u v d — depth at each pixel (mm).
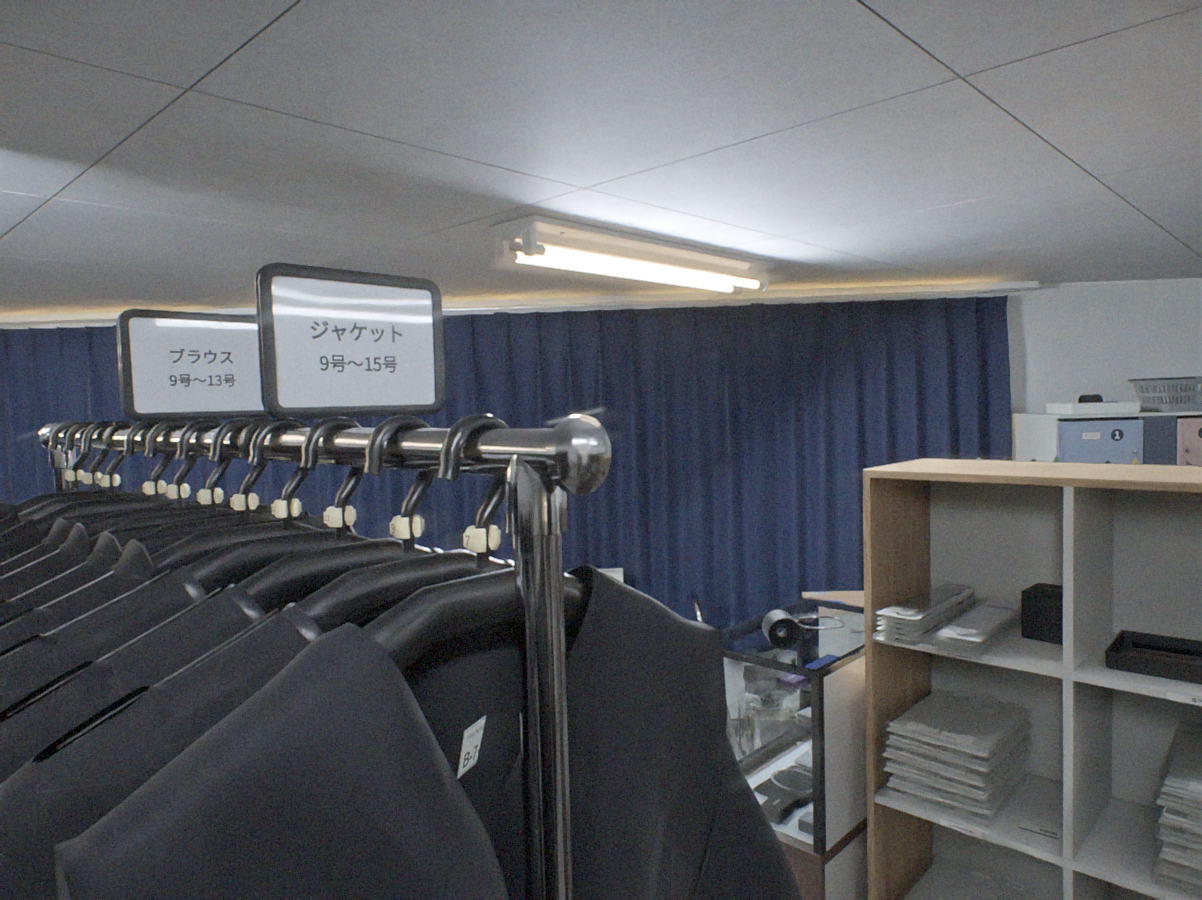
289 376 653
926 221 2575
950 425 4132
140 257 2798
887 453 4147
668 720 532
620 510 4280
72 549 704
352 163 1798
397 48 1232
